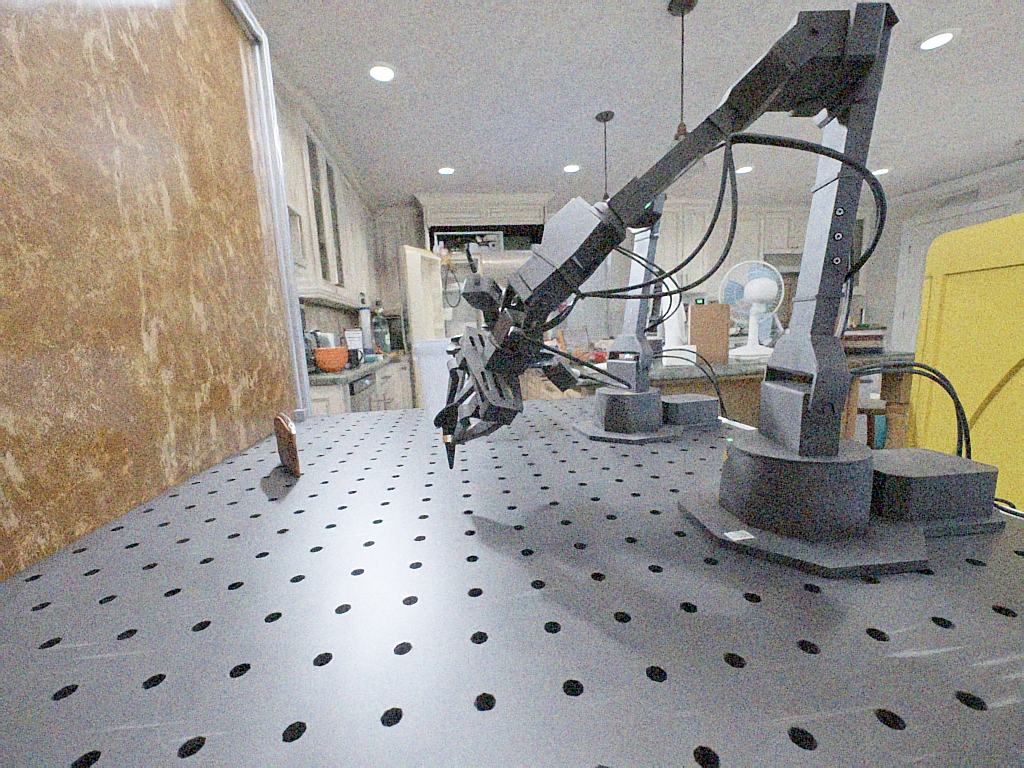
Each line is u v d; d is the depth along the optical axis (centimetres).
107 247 52.5
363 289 365.7
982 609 28.3
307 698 24.0
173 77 67.8
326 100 235.3
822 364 35.9
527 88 233.8
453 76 219.5
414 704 23.4
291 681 25.3
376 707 23.3
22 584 37.1
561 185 396.3
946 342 129.3
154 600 34.0
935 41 203.3
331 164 287.4
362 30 182.6
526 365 48.4
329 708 23.3
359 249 360.0
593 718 22.0
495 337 46.2
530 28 186.7
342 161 307.4
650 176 38.0
